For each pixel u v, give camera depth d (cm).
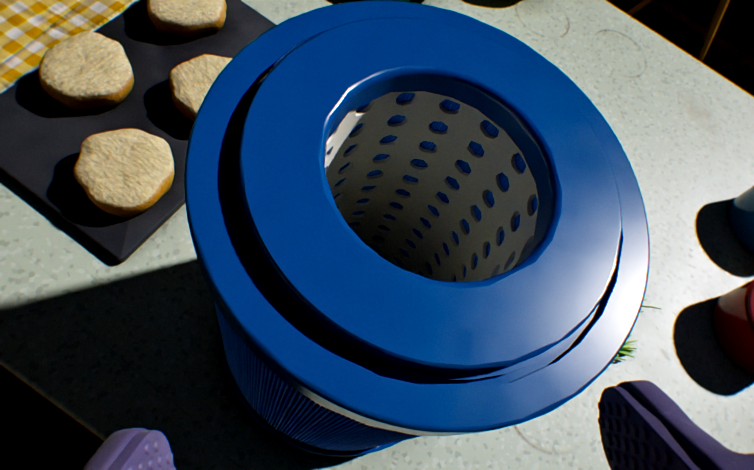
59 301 35.5
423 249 31.9
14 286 35.2
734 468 8.8
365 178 27.1
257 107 17.5
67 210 37.3
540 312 16.8
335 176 24.9
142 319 36.3
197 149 17.2
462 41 21.1
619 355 43.7
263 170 16.6
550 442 39.2
